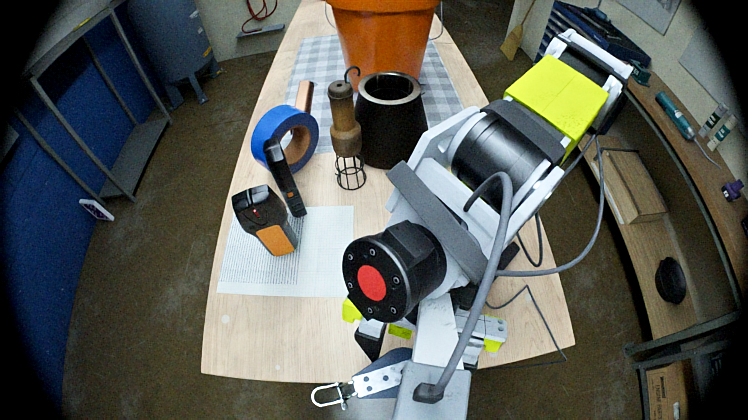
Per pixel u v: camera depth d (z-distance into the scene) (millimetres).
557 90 183
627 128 1511
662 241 1172
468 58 2558
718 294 756
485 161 171
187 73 2017
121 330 1204
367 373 275
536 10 2278
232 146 1941
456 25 3043
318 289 435
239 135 2001
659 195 1215
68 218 1302
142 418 946
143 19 1424
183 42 1793
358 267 176
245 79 2441
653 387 849
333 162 572
